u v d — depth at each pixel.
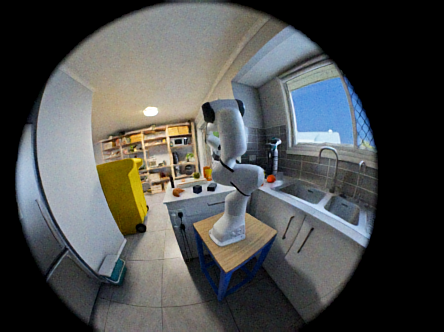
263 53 0.357
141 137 2.816
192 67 0.846
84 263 0.441
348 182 0.255
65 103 0.300
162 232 1.536
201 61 0.742
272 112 0.926
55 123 0.269
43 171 0.224
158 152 3.500
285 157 0.931
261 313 0.299
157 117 2.468
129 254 1.045
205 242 0.477
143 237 1.407
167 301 0.526
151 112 1.963
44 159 0.226
